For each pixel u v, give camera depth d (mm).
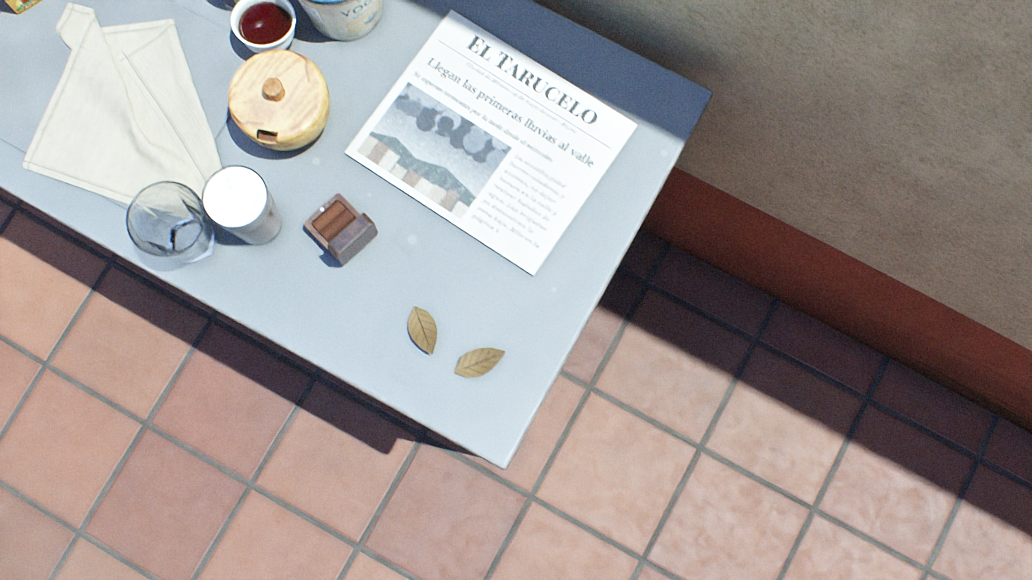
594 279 1230
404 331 1218
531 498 1960
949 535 1940
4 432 1992
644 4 1257
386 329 1219
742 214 1721
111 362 2021
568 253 1237
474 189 1248
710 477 1966
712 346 2020
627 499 1959
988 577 1922
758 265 1913
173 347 2027
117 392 2008
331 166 1263
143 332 2033
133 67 1286
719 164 1581
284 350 2024
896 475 1965
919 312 1714
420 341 1204
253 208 1129
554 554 1938
